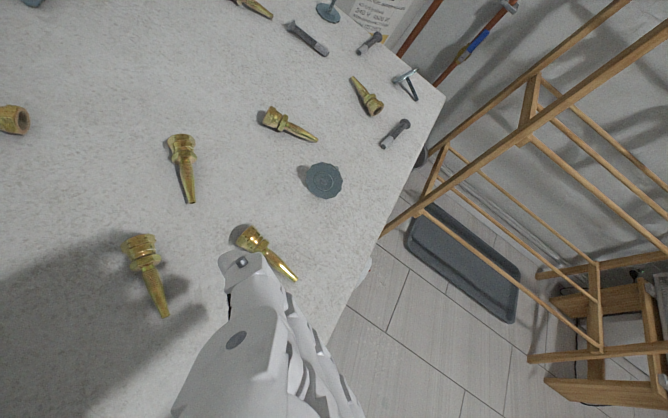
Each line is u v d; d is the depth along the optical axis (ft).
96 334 0.657
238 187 0.928
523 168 4.583
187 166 0.845
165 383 0.670
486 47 3.720
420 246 4.764
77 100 0.842
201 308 0.757
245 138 1.009
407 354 3.956
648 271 4.825
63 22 0.919
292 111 1.140
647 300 4.215
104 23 0.973
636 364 5.585
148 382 0.659
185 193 0.856
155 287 0.700
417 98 1.469
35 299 0.641
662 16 2.905
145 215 0.792
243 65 1.135
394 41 3.048
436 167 4.090
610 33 3.146
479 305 4.779
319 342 0.355
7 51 0.820
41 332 0.624
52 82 0.835
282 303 0.262
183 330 0.723
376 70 1.458
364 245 1.025
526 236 5.391
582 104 3.684
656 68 3.173
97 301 0.681
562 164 2.645
